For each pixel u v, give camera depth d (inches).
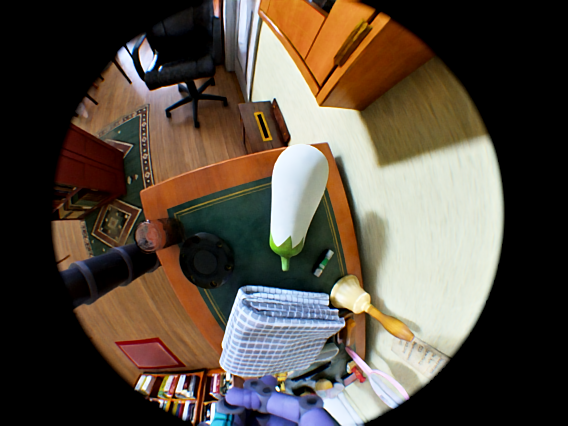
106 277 6.80
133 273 10.58
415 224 5.61
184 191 6.77
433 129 3.25
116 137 28.76
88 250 24.81
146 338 30.07
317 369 8.96
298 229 6.20
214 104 39.65
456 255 3.37
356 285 8.65
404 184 5.73
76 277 3.79
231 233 7.43
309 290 8.68
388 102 4.63
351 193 10.09
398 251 7.07
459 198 3.04
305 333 5.65
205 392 24.47
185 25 12.43
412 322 5.88
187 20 11.30
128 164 31.35
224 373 34.46
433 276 4.66
